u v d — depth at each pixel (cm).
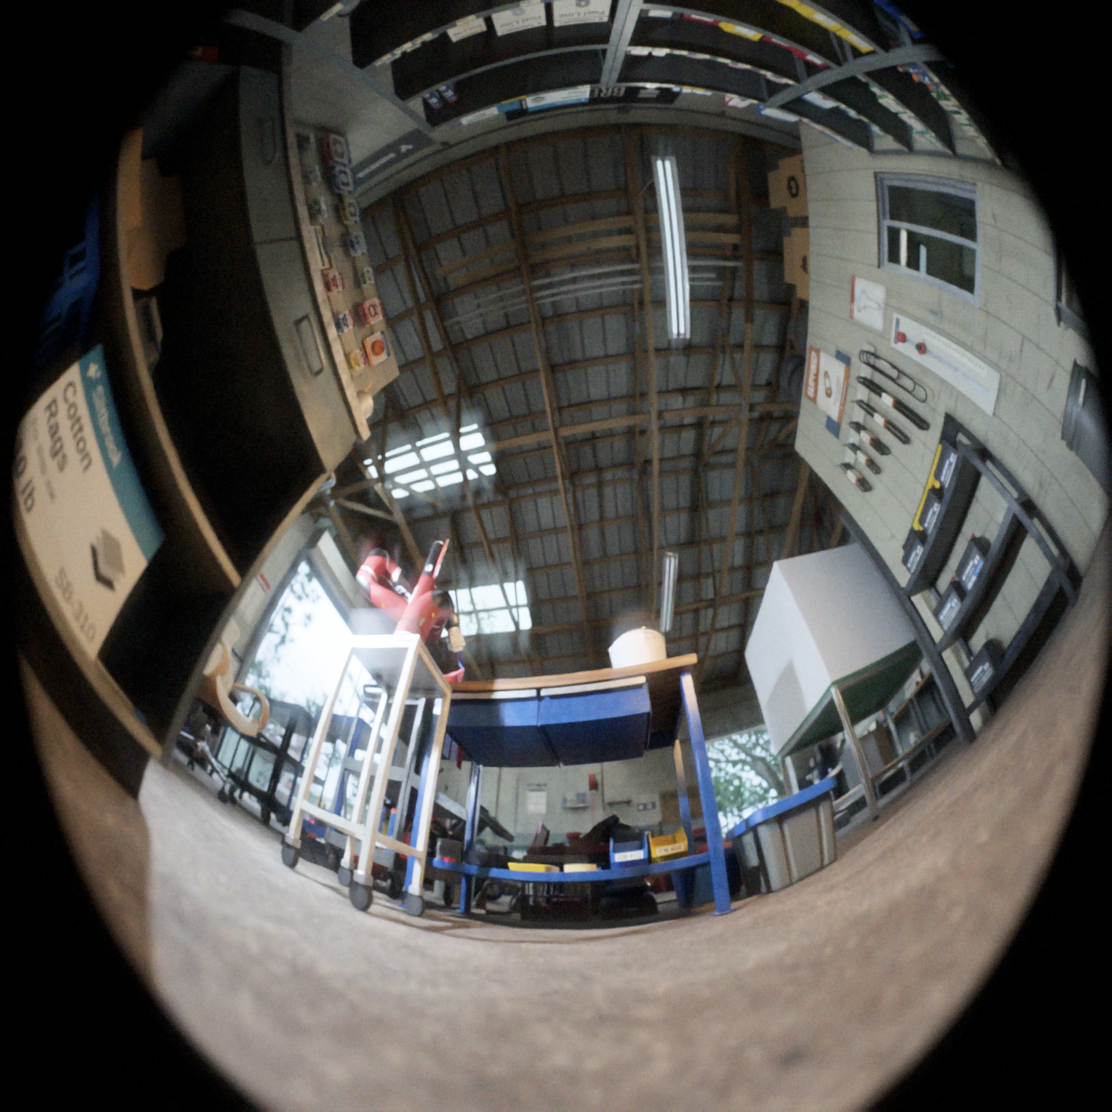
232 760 137.7
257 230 29.6
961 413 69.6
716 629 678.2
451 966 28.9
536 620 689.4
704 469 565.4
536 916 106.5
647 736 131.5
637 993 21.5
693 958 30.4
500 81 74.6
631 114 159.2
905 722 271.8
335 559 434.8
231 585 36.3
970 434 64.4
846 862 47.6
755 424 490.9
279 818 227.8
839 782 424.7
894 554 143.4
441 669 749.4
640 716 117.8
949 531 84.1
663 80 71.7
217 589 37.3
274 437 54.6
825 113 55.2
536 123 164.6
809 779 468.7
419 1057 6.5
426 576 142.6
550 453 539.5
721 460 561.0
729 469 565.3
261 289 36.2
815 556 222.5
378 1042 6.3
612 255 302.9
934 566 97.7
